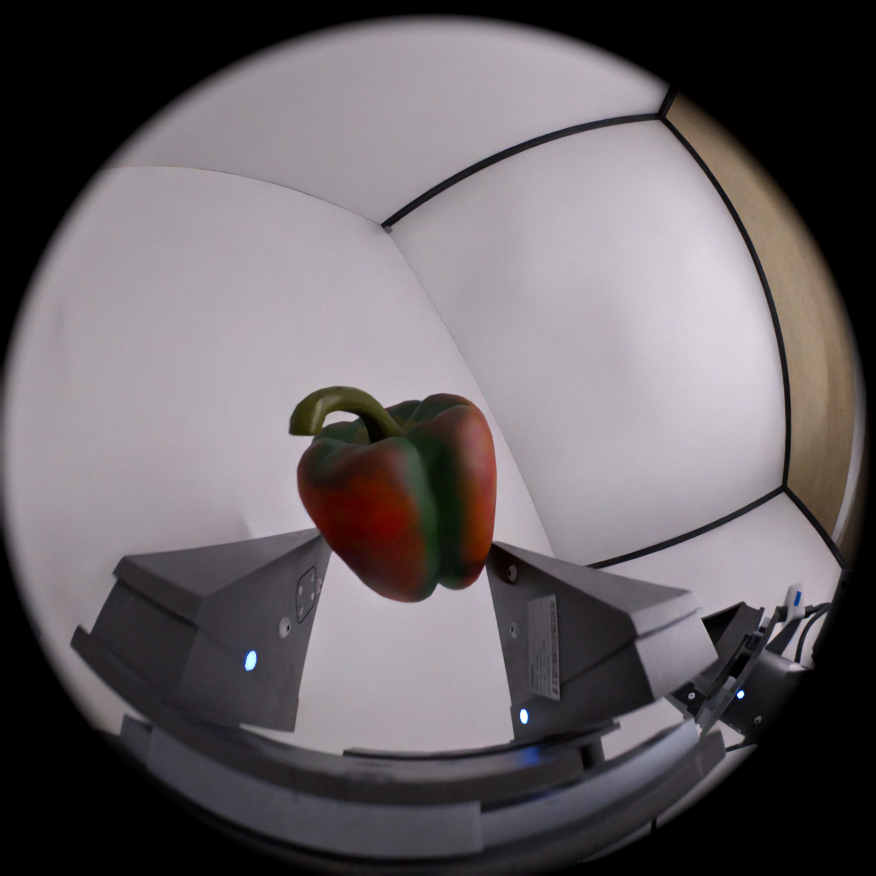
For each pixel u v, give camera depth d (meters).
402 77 0.131
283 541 0.076
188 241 0.156
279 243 0.281
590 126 0.268
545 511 0.860
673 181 0.268
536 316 0.634
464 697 0.289
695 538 0.642
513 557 0.094
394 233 0.651
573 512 0.823
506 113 0.261
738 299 0.339
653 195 0.331
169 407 0.143
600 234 0.465
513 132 0.336
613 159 0.320
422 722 0.218
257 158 0.203
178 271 0.150
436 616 0.315
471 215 0.562
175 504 0.133
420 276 0.691
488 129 0.320
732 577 0.417
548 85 0.147
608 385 0.633
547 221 0.503
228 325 0.202
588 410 0.683
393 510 0.075
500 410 0.781
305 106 0.139
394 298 0.523
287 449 0.232
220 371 0.189
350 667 0.195
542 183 0.448
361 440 0.106
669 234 0.372
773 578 0.278
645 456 0.660
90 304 0.069
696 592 0.489
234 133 0.121
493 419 0.782
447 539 0.090
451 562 0.098
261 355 0.231
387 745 0.171
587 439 0.716
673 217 0.337
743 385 0.429
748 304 0.324
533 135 0.348
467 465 0.084
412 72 0.122
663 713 0.268
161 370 0.139
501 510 0.607
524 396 0.738
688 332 0.471
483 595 0.425
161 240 0.125
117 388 0.103
